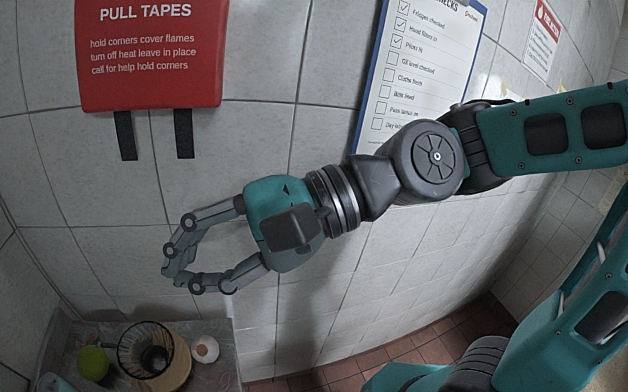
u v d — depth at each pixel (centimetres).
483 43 35.9
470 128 19.3
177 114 24.7
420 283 81.4
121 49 17.1
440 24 29.9
